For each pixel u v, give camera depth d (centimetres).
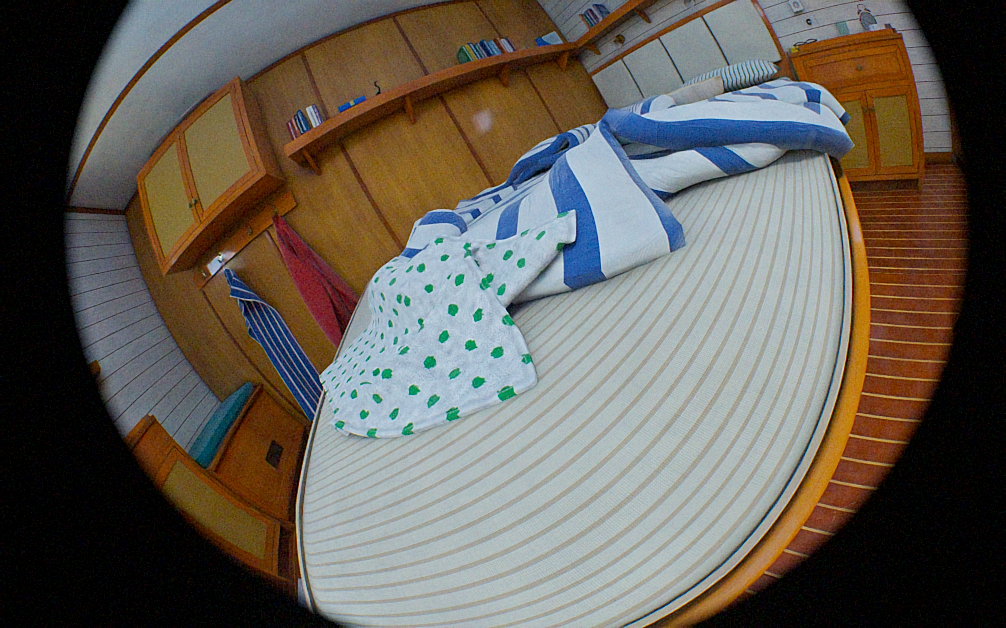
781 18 48.1
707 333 10.9
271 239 88.6
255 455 36.6
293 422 78.5
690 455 5.8
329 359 99.4
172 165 41.4
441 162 128.7
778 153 18.5
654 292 16.1
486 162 139.7
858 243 9.2
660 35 111.9
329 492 8.0
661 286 16.3
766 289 10.4
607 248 20.0
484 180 139.3
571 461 8.3
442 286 26.5
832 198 10.9
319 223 101.3
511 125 146.4
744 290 11.5
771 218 14.4
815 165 14.8
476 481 8.6
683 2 80.0
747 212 16.8
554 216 23.7
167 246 41.0
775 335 7.9
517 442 10.4
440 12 123.5
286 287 91.9
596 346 14.7
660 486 5.2
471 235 31.3
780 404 5.0
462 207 99.1
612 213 21.8
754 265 12.4
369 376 20.3
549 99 158.7
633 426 8.6
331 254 104.0
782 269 10.5
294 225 95.1
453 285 23.3
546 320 19.6
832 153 14.2
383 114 110.7
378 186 114.7
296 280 86.2
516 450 9.9
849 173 45.2
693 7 83.9
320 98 97.4
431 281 26.9
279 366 76.3
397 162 118.6
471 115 135.5
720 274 13.8
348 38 100.1
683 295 14.4
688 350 10.8
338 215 105.8
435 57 124.6
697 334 11.3
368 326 39.4
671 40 106.9
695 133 22.5
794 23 43.7
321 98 97.7
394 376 17.6
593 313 17.7
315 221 100.3
